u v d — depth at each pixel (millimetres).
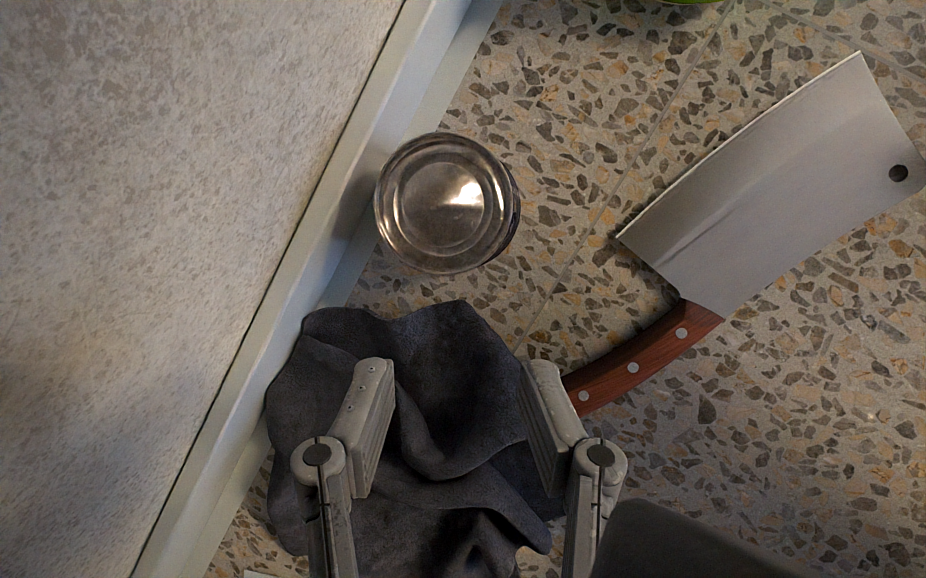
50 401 208
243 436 402
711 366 340
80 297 192
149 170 189
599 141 334
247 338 341
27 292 170
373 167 339
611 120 331
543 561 385
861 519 335
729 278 321
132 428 279
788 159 309
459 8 324
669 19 316
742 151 313
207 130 205
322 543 113
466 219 283
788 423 336
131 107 167
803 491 340
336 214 325
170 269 233
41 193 155
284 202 295
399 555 398
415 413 354
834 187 306
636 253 330
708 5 310
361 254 380
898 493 329
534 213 349
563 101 335
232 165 232
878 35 295
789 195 311
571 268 350
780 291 325
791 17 303
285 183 284
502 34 337
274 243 312
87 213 174
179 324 265
